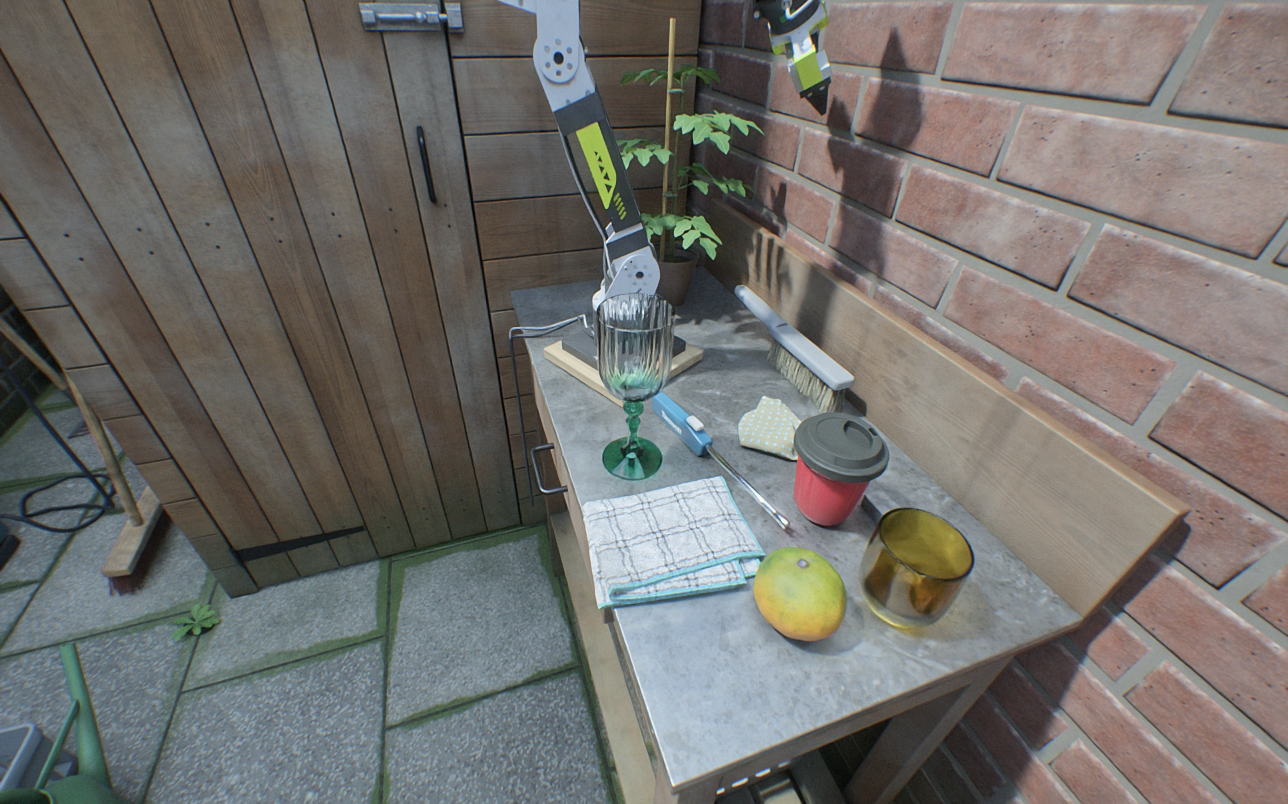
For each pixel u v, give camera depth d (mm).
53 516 1613
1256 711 407
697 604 495
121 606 1380
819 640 469
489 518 1537
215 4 774
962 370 570
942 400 601
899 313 679
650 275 718
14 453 1829
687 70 855
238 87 833
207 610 1358
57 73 761
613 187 649
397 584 1445
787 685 437
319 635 1325
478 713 1187
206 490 1200
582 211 1120
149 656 1277
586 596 1143
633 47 980
